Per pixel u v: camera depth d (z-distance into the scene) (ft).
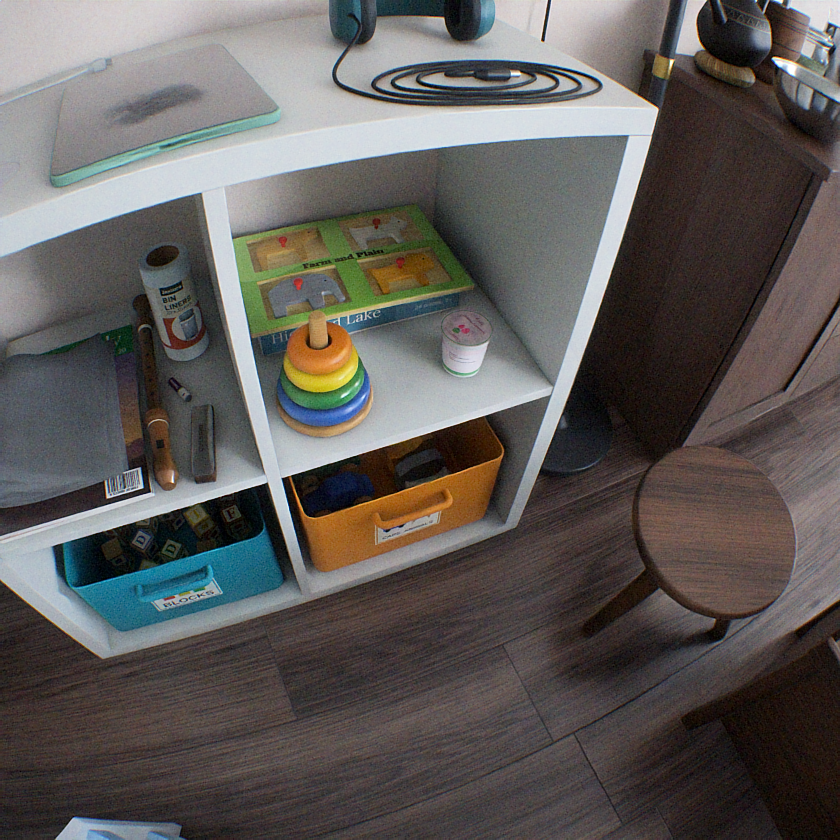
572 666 2.914
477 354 2.304
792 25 2.241
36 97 1.495
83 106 1.294
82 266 2.431
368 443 2.193
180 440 2.149
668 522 2.512
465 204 2.661
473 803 2.431
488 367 2.462
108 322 2.537
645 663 2.917
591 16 2.414
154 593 2.429
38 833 1.990
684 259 2.988
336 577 3.090
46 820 2.057
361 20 1.505
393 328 2.576
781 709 1.950
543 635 3.028
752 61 2.225
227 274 1.394
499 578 3.237
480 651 2.963
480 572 3.257
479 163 2.412
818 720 1.726
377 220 2.686
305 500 3.244
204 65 1.448
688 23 2.581
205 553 2.466
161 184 1.126
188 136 1.126
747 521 2.529
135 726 2.526
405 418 2.273
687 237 2.908
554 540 3.401
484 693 2.814
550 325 2.300
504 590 3.192
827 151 2.010
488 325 2.317
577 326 2.151
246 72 1.383
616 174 1.644
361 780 2.488
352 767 2.529
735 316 2.752
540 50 1.738
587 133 1.469
